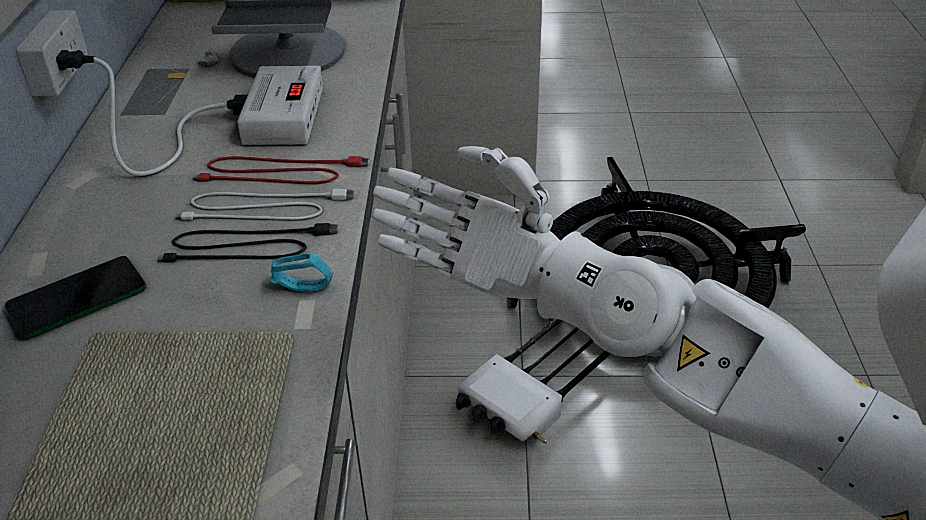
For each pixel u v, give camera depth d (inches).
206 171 48.40
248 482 32.38
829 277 93.22
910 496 23.74
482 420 79.52
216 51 59.51
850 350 85.03
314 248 43.04
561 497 73.06
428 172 104.09
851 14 142.28
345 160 48.45
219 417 34.78
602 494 73.19
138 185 47.52
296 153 49.57
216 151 49.93
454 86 97.00
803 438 25.13
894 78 125.83
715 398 26.37
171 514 31.37
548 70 129.48
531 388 77.51
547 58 132.51
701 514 71.46
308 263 39.42
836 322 88.02
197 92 55.23
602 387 82.19
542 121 118.56
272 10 55.81
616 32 138.61
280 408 35.29
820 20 140.72
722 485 73.63
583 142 114.37
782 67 128.87
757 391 25.56
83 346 38.20
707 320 26.54
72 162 49.44
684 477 74.27
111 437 34.11
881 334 86.58
